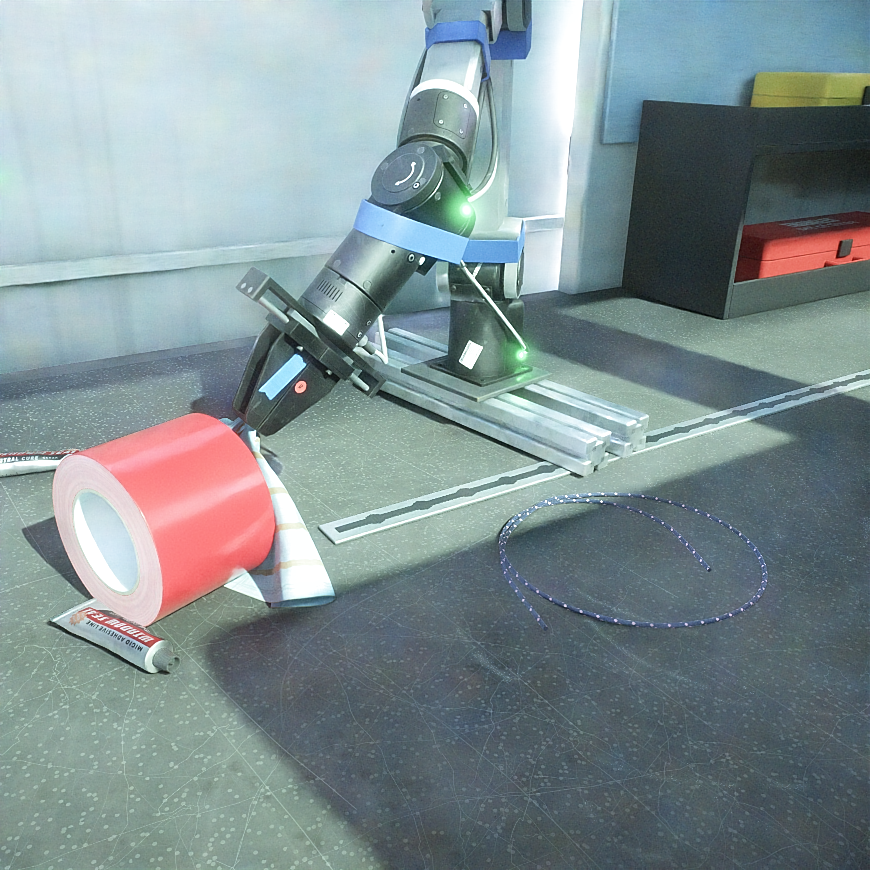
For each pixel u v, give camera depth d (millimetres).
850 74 1491
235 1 1138
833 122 1401
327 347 651
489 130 872
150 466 590
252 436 649
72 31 1049
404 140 670
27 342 1146
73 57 1059
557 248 1600
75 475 609
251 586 682
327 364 656
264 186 1248
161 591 583
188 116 1156
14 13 1011
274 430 660
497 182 897
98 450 598
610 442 919
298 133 1248
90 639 606
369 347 695
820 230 1648
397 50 1287
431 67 704
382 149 1331
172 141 1156
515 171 1485
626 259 1581
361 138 1305
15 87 1037
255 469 636
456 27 715
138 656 579
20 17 1016
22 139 1060
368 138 1311
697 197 1420
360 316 644
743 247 1594
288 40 1194
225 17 1139
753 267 1584
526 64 1421
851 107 1413
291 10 1182
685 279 1476
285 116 1229
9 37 1016
